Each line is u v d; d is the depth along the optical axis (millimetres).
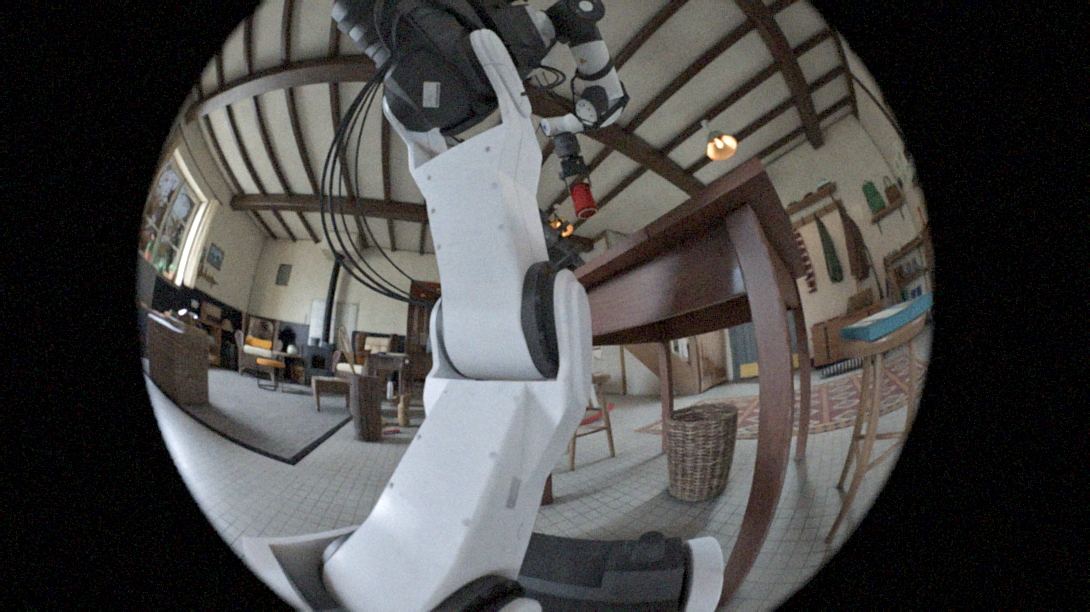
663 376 1070
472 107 242
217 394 572
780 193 1921
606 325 519
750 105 1333
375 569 62
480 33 168
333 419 1321
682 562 133
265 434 579
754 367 2207
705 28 767
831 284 1328
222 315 1585
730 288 279
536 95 1547
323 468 584
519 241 258
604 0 784
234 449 275
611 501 607
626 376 3269
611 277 520
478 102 232
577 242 4115
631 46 1116
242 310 2206
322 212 192
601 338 946
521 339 234
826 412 499
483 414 204
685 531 338
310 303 3163
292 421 948
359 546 79
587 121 545
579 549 236
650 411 1915
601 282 549
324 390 1504
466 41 173
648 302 421
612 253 433
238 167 1206
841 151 853
